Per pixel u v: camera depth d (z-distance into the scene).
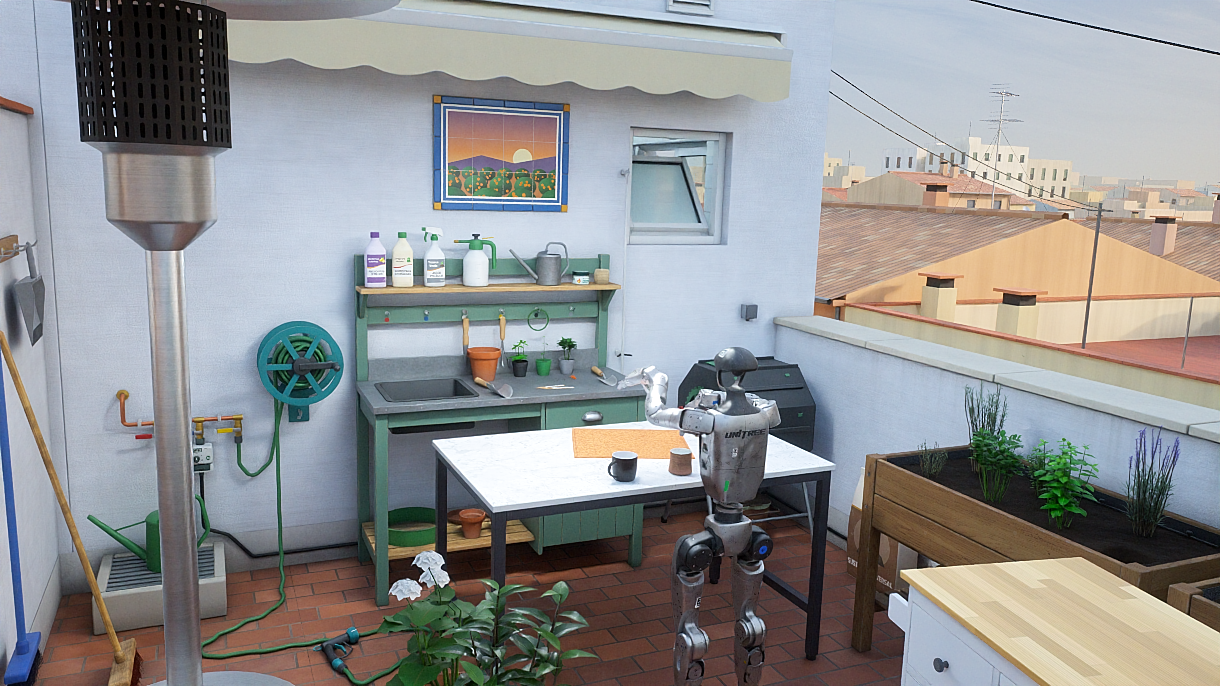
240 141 3.916
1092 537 2.922
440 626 1.590
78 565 3.936
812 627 3.551
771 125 4.941
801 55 4.943
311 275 4.121
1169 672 1.744
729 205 4.921
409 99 4.165
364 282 4.143
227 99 1.538
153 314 1.561
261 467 4.138
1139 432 3.175
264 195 3.988
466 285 4.230
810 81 4.993
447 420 3.905
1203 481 2.979
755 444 2.855
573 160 4.525
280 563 4.071
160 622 3.690
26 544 3.254
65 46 3.613
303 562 4.318
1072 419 3.417
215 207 1.571
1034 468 3.510
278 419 4.026
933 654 2.052
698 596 2.941
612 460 3.180
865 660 3.595
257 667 3.408
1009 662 1.803
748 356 2.811
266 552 4.242
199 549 4.063
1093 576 2.169
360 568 4.283
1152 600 2.052
